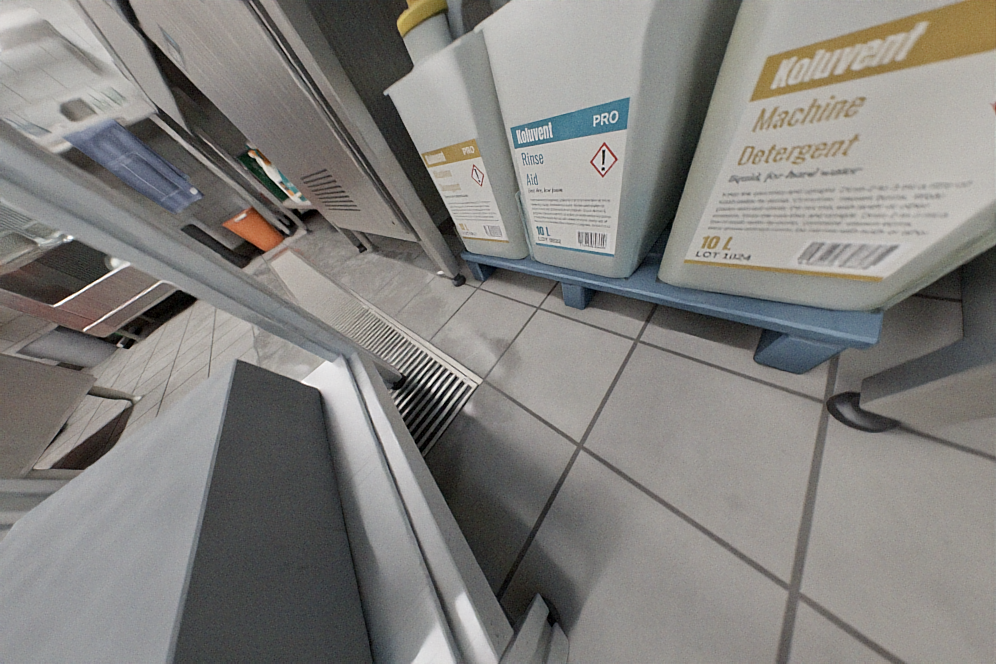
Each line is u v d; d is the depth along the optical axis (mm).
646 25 154
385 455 239
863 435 224
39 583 147
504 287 552
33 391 717
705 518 228
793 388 262
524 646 155
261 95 422
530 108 236
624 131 202
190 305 1730
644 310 386
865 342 204
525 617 180
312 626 133
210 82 526
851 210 167
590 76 189
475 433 362
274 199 1561
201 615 108
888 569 180
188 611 106
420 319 595
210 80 516
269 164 1155
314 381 342
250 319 268
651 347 346
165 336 1433
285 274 1318
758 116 158
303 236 1784
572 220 307
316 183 629
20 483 236
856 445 222
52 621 125
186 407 220
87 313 1386
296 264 1353
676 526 232
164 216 1759
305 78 328
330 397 308
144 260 203
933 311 260
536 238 378
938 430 211
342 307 801
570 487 280
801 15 125
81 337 1584
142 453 198
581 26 171
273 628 121
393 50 386
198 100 1125
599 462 285
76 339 1560
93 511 173
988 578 165
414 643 142
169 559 123
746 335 311
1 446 579
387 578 167
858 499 204
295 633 126
